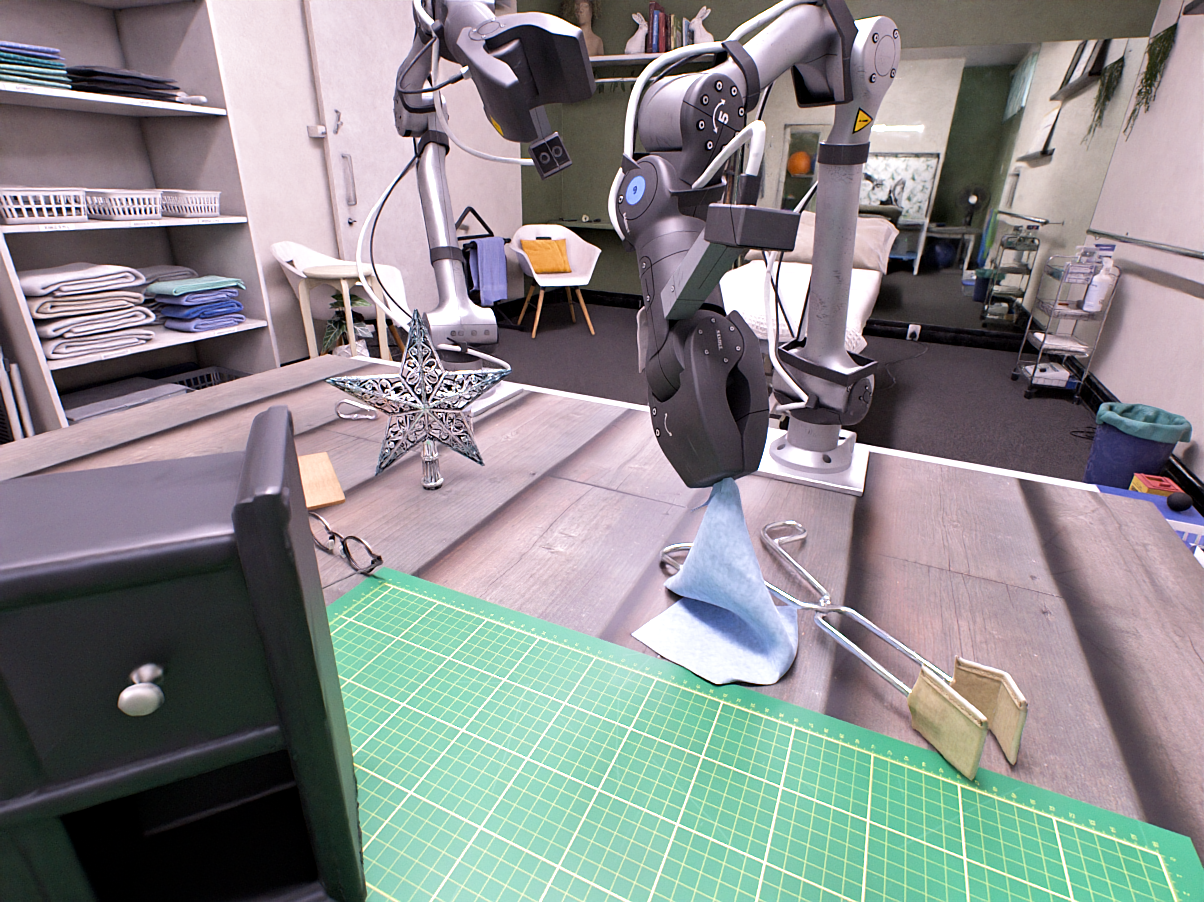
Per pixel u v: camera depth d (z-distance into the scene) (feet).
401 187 12.094
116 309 6.735
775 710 1.407
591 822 1.148
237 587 0.780
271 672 0.813
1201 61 9.584
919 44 13.615
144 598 0.743
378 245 11.833
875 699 1.459
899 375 12.691
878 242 9.948
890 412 10.550
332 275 7.845
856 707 1.435
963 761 1.241
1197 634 1.713
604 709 1.395
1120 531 2.230
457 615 1.680
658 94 1.667
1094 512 2.359
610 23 16.063
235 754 0.854
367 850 1.088
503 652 1.554
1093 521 2.294
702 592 1.630
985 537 2.163
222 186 7.726
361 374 3.713
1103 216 12.736
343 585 1.803
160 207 6.894
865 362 2.476
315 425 2.941
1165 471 7.943
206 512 0.794
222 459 0.953
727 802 1.193
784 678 1.513
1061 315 10.921
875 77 1.934
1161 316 9.171
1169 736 1.384
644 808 1.177
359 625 1.631
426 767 1.245
